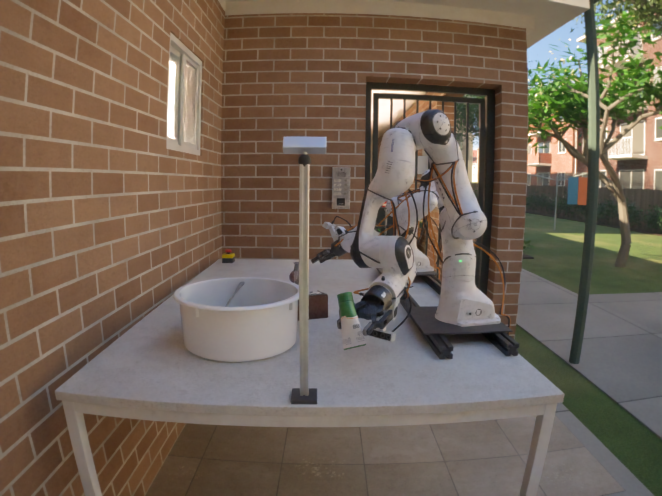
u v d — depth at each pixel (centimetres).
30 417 94.3
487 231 327.7
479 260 331.5
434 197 185.2
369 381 105.7
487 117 314.8
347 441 214.6
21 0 83.4
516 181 308.8
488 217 326.1
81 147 122.7
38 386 99.6
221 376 106.3
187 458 192.7
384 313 110.8
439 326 134.4
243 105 299.1
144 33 160.6
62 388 91.8
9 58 83.2
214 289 143.7
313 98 299.0
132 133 159.6
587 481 167.8
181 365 111.6
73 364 118.6
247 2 287.6
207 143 268.1
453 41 293.3
